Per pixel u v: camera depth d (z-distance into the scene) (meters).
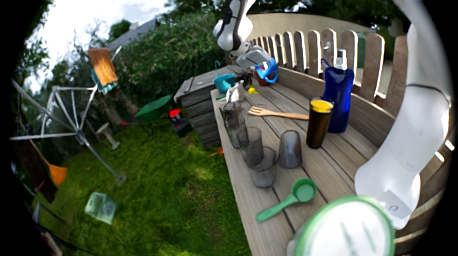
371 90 0.263
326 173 0.245
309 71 0.593
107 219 0.769
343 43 0.308
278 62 0.912
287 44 0.673
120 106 2.843
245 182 0.302
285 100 0.596
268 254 0.142
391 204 0.070
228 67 1.642
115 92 2.640
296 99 0.578
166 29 2.152
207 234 0.709
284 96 0.633
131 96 2.799
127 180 1.362
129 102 2.931
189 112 1.266
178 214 0.914
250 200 0.257
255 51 0.492
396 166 0.077
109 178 1.426
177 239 0.693
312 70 0.565
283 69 0.679
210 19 2.267
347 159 0.246
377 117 0.207
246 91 0.813
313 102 0.287
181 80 2.879
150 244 0.613
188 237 0.713
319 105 0.270
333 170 0.242
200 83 1.319
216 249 0.602
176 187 1.194
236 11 0.269
